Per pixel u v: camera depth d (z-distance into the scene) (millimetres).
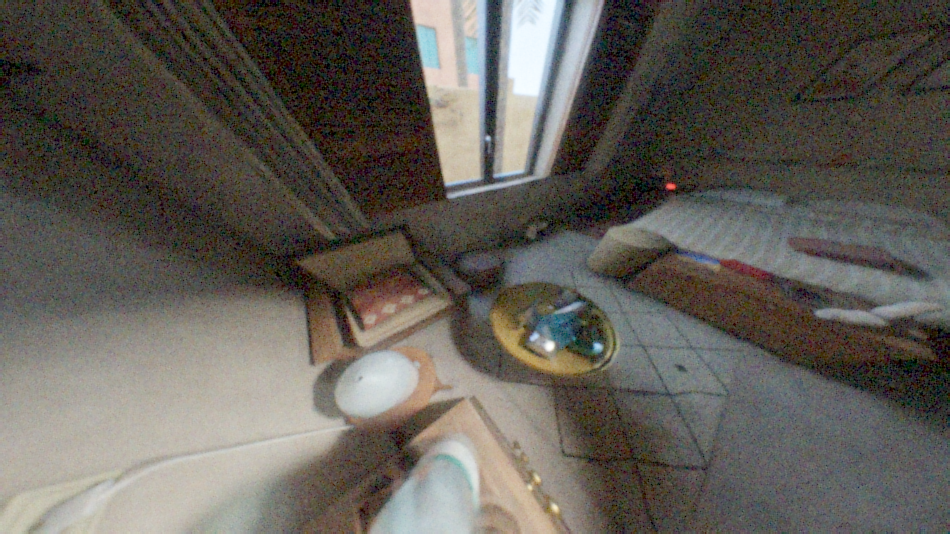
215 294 530
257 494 337
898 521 617
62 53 415
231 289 589
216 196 689
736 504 652
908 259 1102
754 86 1854
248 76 468
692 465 724
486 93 1124
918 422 817
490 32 937
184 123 554
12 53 391
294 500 376
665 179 2646
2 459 194
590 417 852
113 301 342
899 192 1599
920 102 1420
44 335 261
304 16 517
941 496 656
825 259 1121
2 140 358
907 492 665
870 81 1489
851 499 655
